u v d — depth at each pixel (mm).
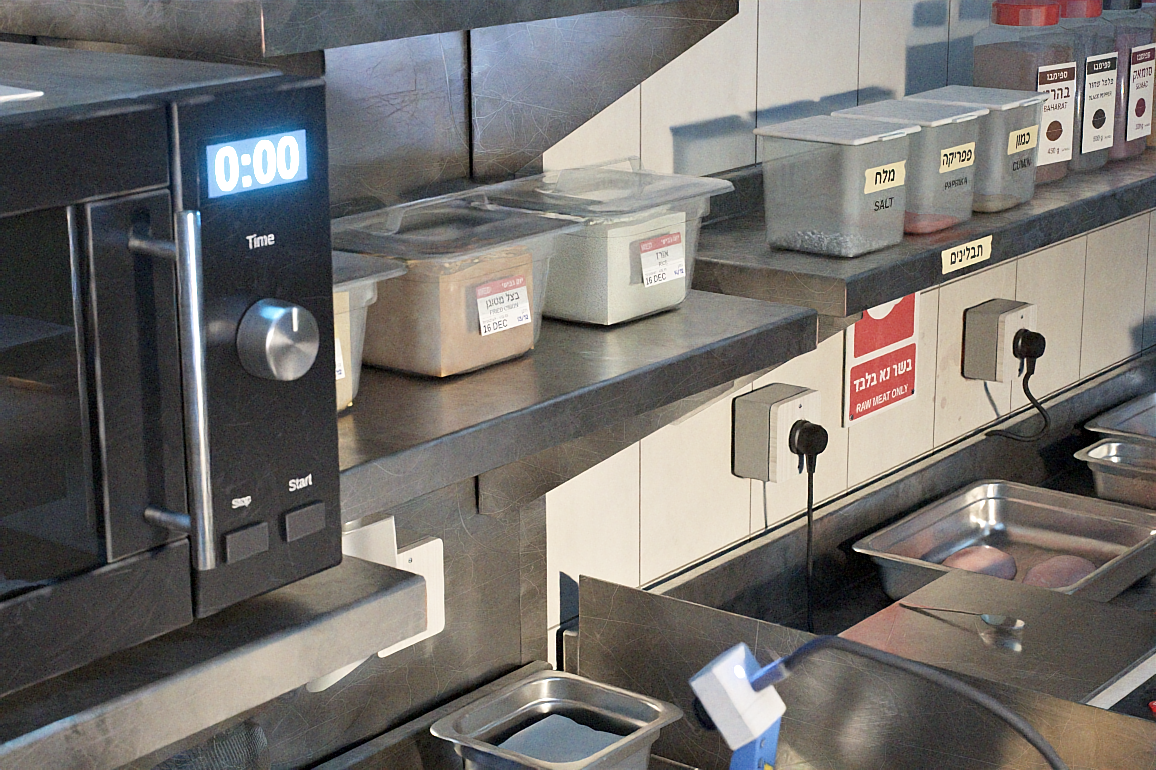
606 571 2200
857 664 1937
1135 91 2543
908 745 1922
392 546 1799
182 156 1117
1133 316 3125
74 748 1096
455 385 1616
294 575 1230
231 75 1183
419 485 1476
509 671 2099
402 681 1976
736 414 2328
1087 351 3021
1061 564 2504
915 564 2423
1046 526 2663
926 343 2653
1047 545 2657
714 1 1747
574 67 1844
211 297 1148
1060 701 1821
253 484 1193
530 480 1971
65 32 1405
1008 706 1852
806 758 1992
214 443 1166
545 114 1873
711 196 2198
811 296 1980
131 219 1097
